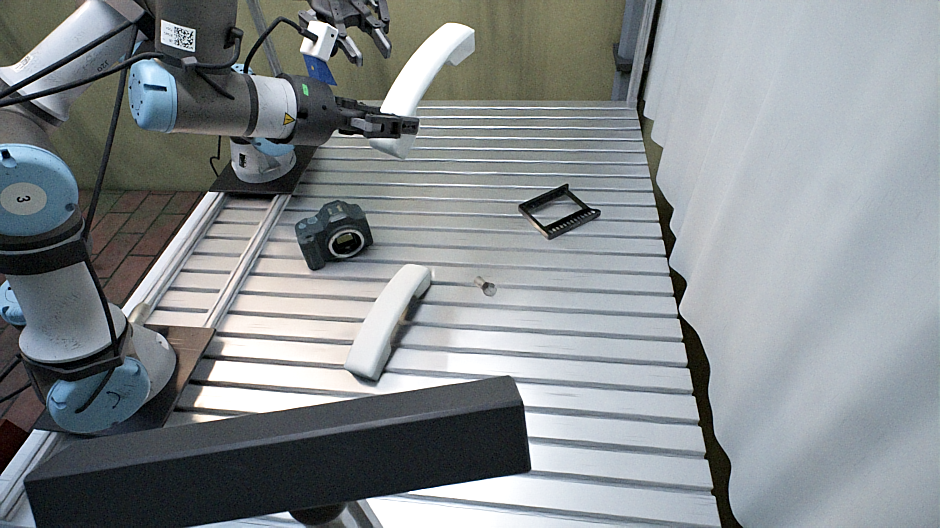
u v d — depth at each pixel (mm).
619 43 1504
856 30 410
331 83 570
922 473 317
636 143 1097
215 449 171
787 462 471
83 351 506
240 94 489
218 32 445
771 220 548
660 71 1077
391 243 936
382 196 1030
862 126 395
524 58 1668
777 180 530
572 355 746
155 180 2247
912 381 332
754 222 579
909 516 319
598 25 1567
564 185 995
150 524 172
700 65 782
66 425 521
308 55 551
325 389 734
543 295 826
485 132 1165
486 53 1669
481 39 1637
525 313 803
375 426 173
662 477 619
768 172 543
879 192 355
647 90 1191
